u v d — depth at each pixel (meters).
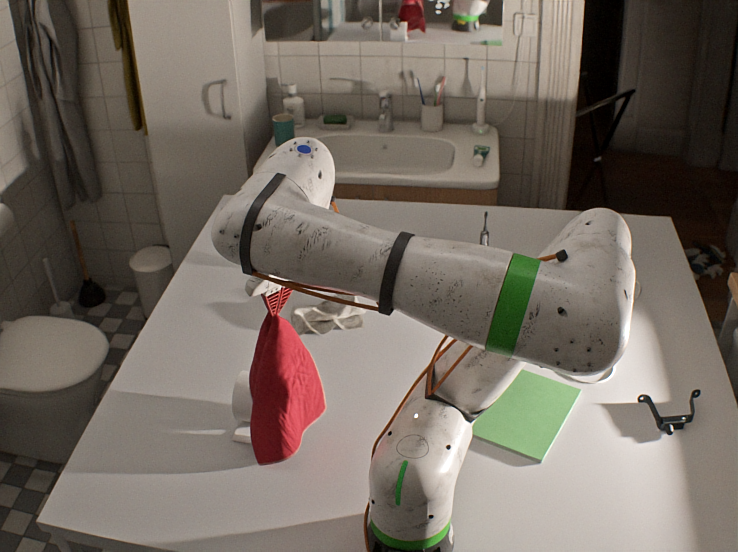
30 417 2.244
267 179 0.963
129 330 3.082
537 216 2.133
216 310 1.816
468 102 2.599
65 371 2.174
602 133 4.609
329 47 2.565
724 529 1.173
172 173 2.593
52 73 2.676
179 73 2.365
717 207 3.768
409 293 0.868
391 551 1.135
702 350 1.596
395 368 1.613
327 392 1.558
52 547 2.130
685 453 1.342
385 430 1.140
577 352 0.808
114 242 3.228
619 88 4.160
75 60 2.689
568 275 0.835
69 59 2.656
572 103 2.519
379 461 1.088
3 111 2.641
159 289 3.004
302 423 1.399
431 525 1.107
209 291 1.885
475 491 1.314
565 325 0.806
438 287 0.850
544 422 1.436
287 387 1.324
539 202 2.765
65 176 2.943
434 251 0.869
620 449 1.370
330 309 1.789
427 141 2.557
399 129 2.613
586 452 1.372
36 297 3.000
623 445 1.378
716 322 2.939
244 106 2.443
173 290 1.895
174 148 2.533
